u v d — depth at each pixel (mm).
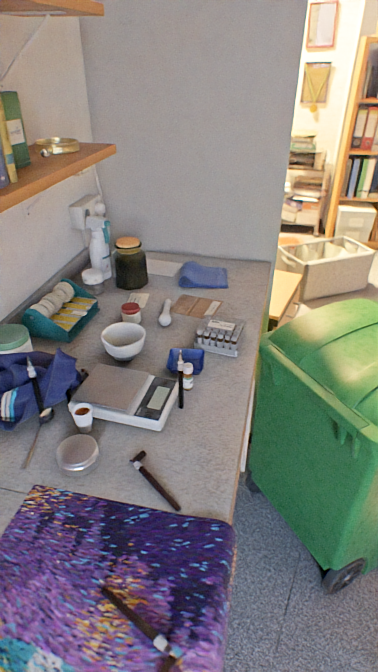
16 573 574
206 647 501
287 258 3043
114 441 772
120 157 1385
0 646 503
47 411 826
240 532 1582
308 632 1309
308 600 1386
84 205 1288
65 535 619
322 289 3044
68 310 1093
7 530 626
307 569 1470
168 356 990
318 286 3014
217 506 662
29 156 849
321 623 1330
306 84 3839
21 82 990
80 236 1378
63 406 848
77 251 1371
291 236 3866
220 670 530
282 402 1288
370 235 3883
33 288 1148
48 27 1066
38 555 595
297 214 4089
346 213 3644
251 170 1316
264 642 1286
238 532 1582
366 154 3693
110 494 679
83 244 1407
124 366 957
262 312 1162
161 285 1293
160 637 496
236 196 1369
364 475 1050
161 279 1328
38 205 1121
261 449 1483
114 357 977
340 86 3799
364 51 3114
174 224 1468
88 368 951
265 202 1359
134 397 815
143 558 591
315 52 3707
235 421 815
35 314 1007
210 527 624
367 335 1207
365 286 3193
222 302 1205
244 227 1419
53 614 532
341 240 3355
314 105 3898
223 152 1306
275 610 1361
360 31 3329
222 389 893
